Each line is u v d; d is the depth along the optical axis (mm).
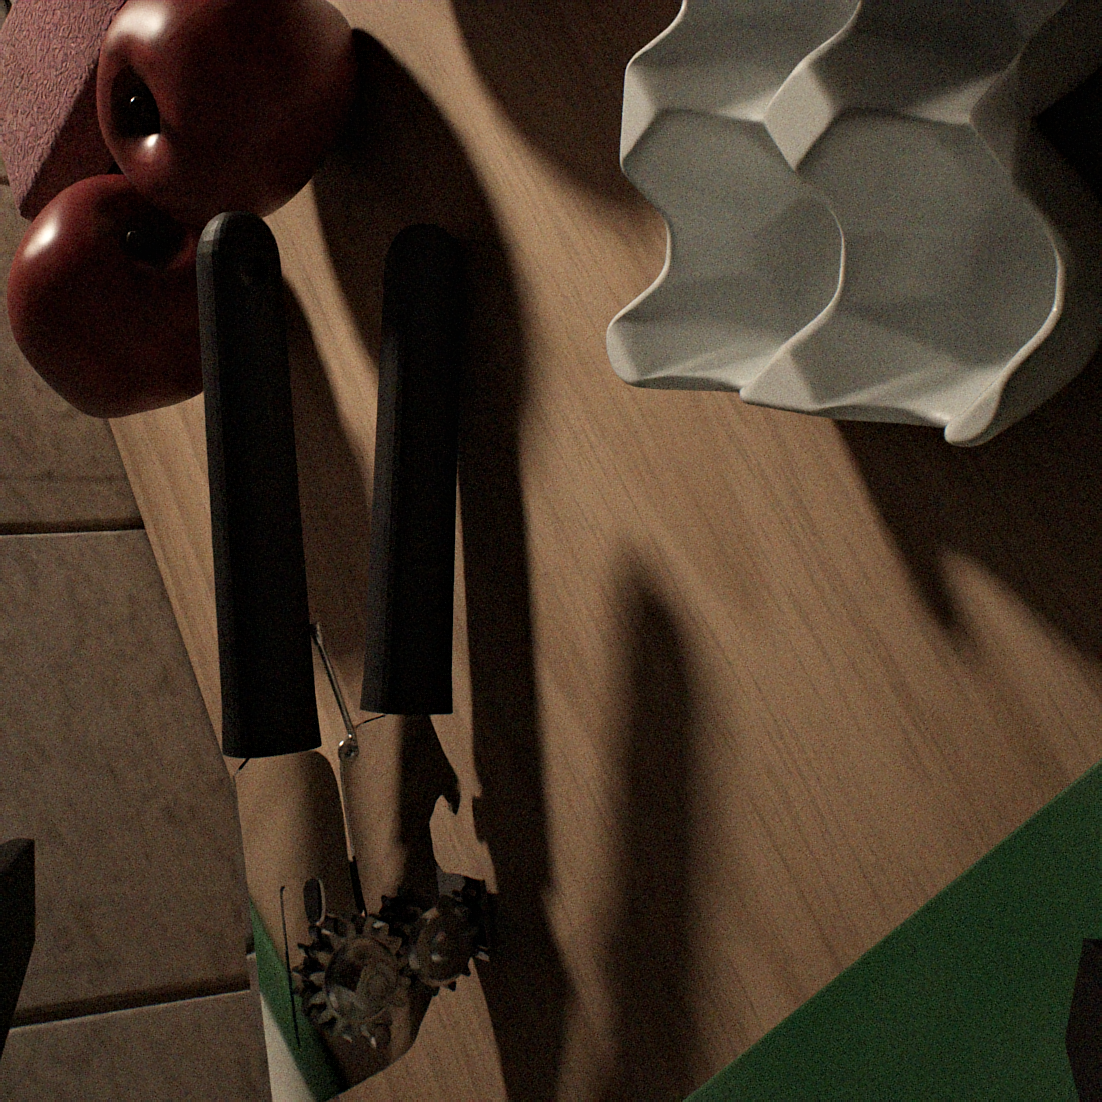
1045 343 311
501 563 478
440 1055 495
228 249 458
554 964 457
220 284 457
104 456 664
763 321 388
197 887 567
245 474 455
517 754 471
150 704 603
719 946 410
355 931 461
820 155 344
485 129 488
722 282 394
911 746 367
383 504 480
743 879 404
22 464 648
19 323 562
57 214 560
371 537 484
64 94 618
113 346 549
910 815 367
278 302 463
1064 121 341
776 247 393
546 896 460
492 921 478
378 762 476
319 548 551
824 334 349
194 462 616
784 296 391
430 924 469
